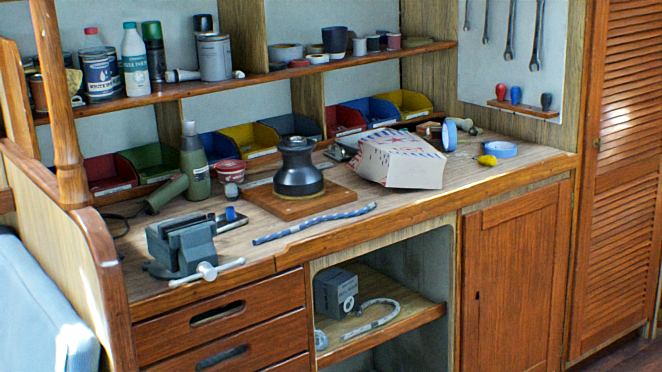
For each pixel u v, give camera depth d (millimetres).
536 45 2188
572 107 2180
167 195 1906
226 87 2021
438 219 1934
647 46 2280
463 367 2137
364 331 2010
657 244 2613
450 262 2025
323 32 2322
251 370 1677
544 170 2112
